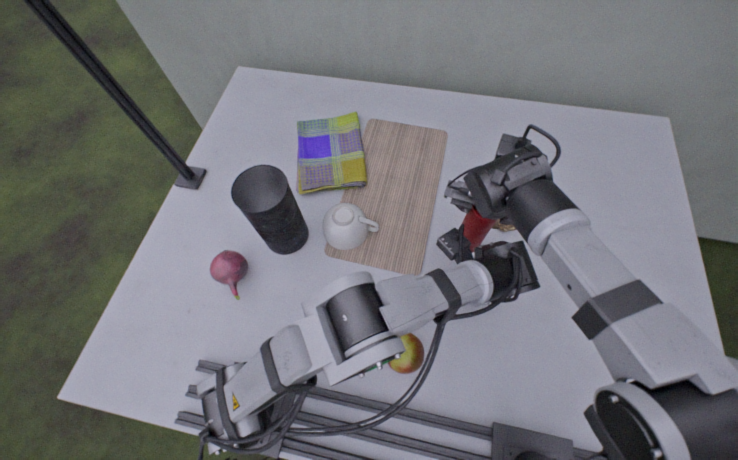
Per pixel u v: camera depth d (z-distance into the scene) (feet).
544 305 2.251
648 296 0.856
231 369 1.538
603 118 2.940
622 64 2.929
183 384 2.113
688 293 2.253
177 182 2.748
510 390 2.035
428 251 2.449
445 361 2.119
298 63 3.660
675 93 3.055
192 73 4.134
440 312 1.266
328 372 1.094
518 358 2.112
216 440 1.427
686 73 2.880
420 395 2.040
